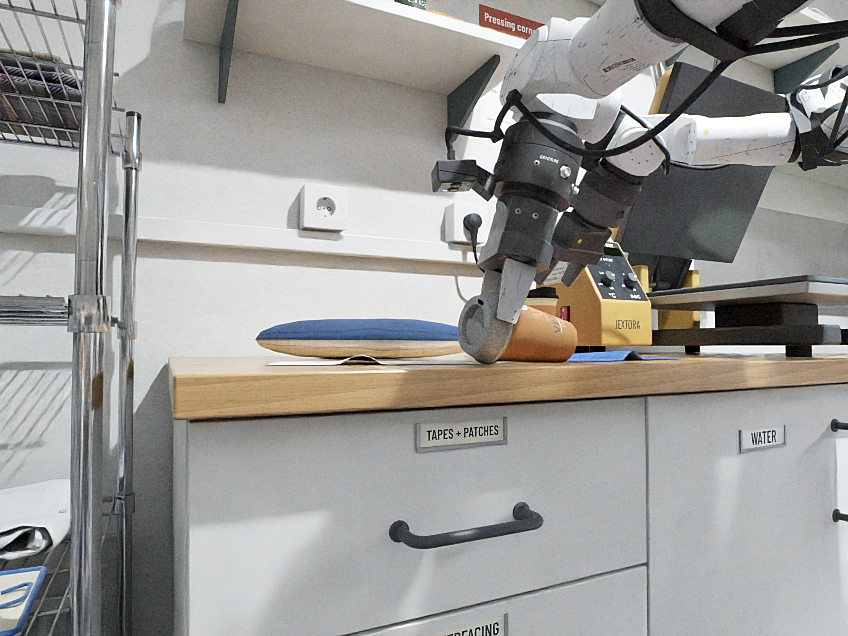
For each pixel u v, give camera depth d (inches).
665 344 41.32
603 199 32.36
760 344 34.62
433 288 46.90
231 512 16.39
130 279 34.75
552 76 20.13
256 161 40.88
